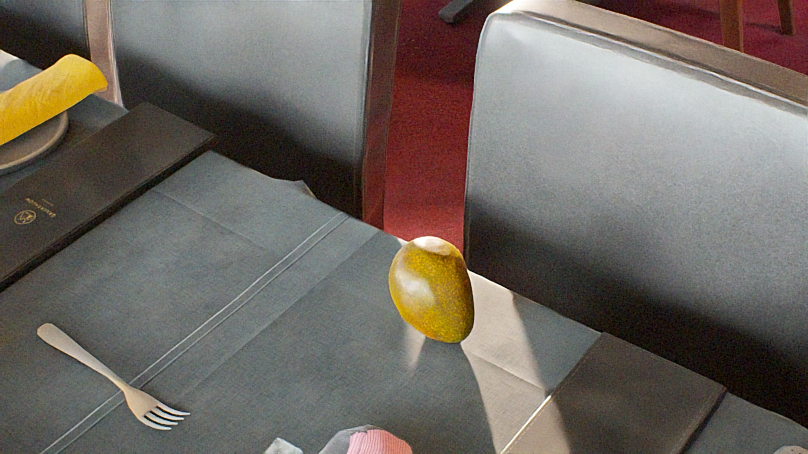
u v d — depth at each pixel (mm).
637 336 1177
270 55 1324
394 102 2677
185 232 1142
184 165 1228
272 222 1150
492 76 1149
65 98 1284
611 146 1091
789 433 916
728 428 923
